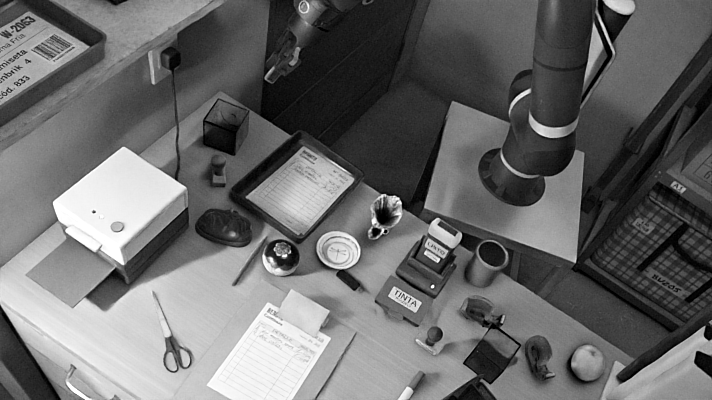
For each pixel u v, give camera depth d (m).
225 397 1.128
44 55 0.762
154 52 1.161
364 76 2.388
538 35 1.108
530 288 2.508
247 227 1.298
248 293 1.246
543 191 1.790
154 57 1.170
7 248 1.105
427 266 1.358
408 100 2.820
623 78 2.405
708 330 1.118
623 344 2.517
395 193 2.531
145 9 0.863
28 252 1.144
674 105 2.384
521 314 1.430
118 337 1.123
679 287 2.457
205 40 1.302
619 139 2.610
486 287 1.436
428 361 1.298
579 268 2.603
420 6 2.484
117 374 1.091
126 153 1.153
